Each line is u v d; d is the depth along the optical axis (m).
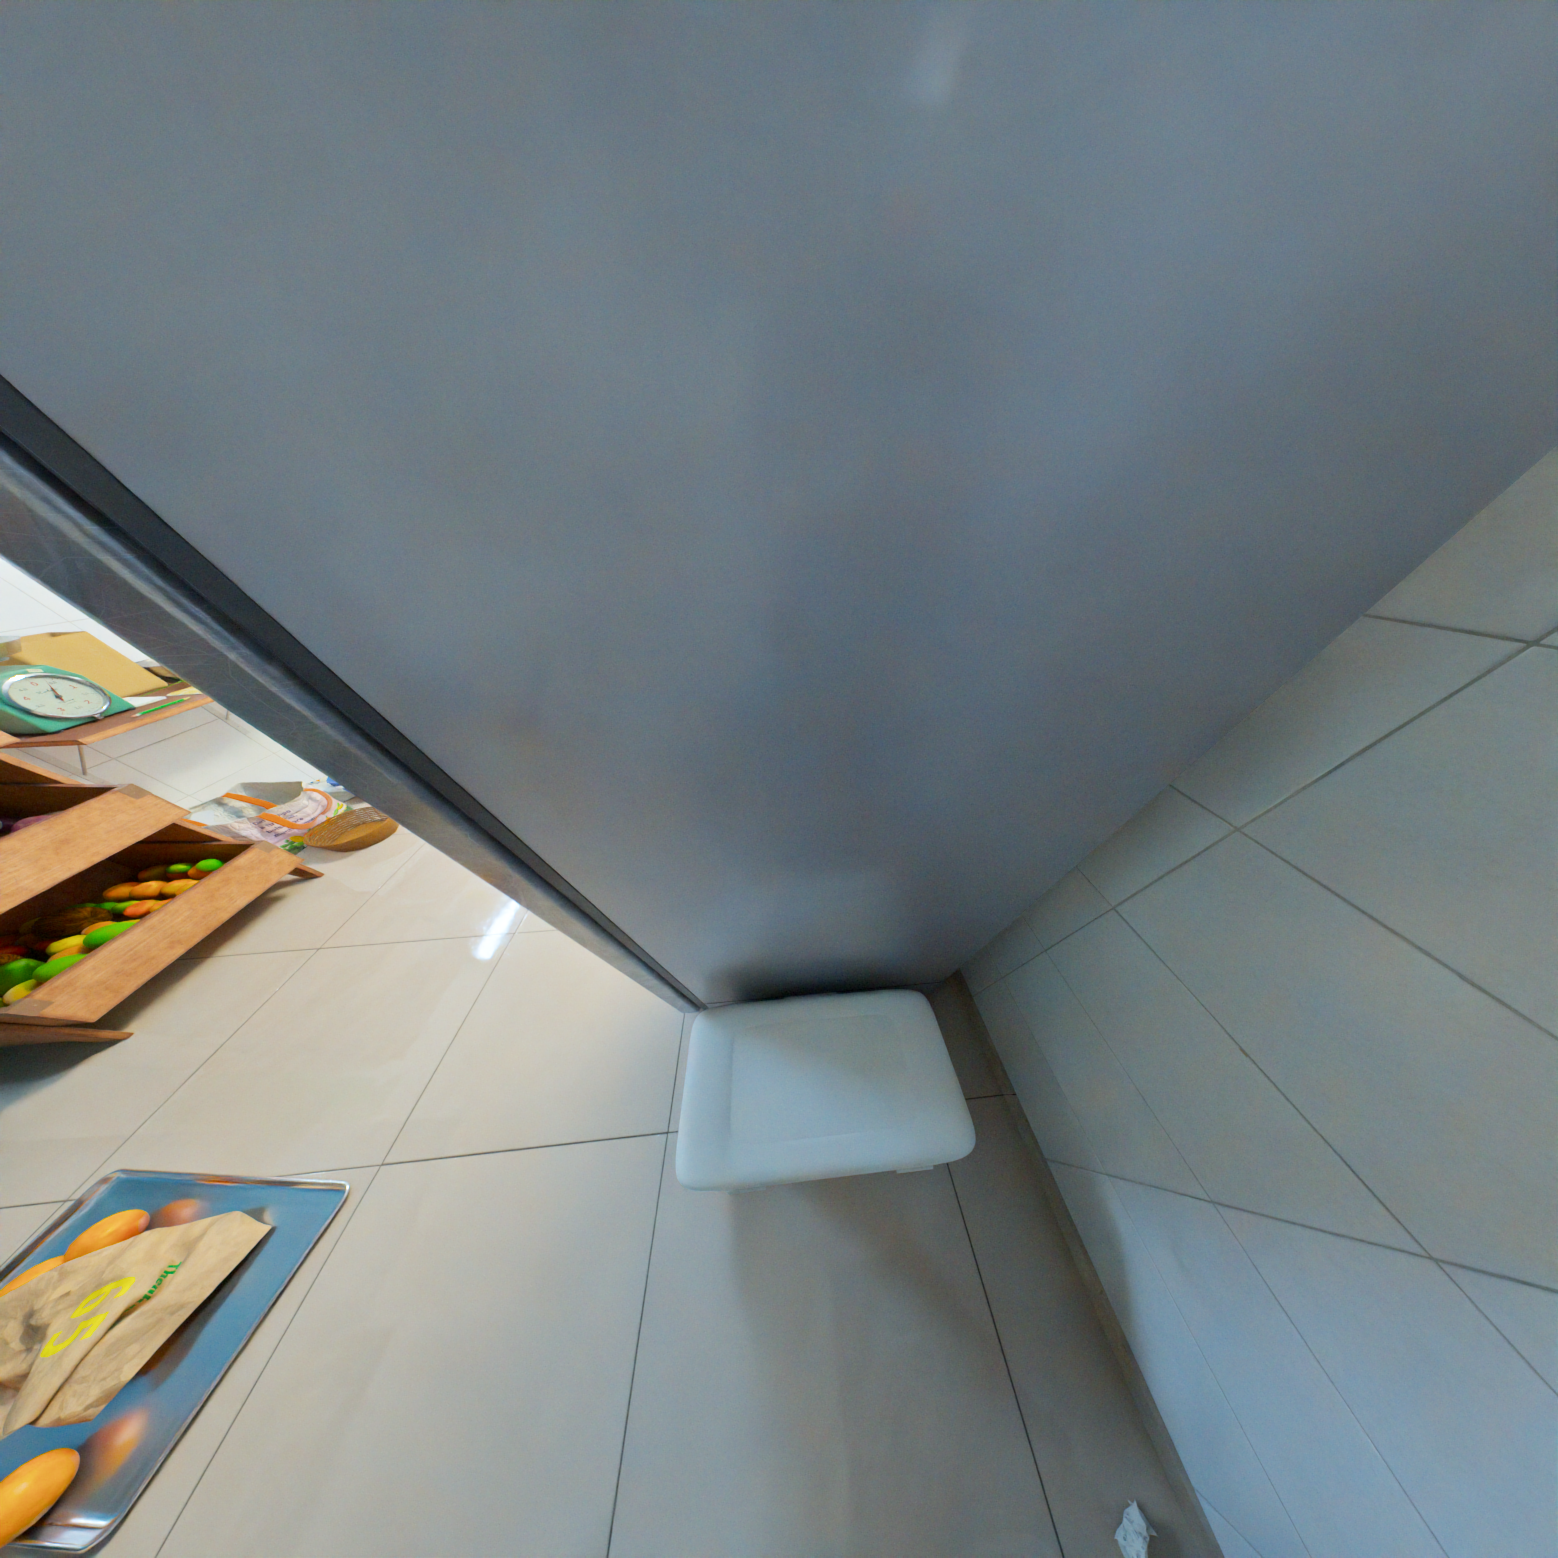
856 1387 0.613
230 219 0.104
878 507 0.168
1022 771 0.322
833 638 0.214
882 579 0.192
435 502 0.154
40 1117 0.899
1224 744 0.405
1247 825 0.392
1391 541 0.199
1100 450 0.159
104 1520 0.535
